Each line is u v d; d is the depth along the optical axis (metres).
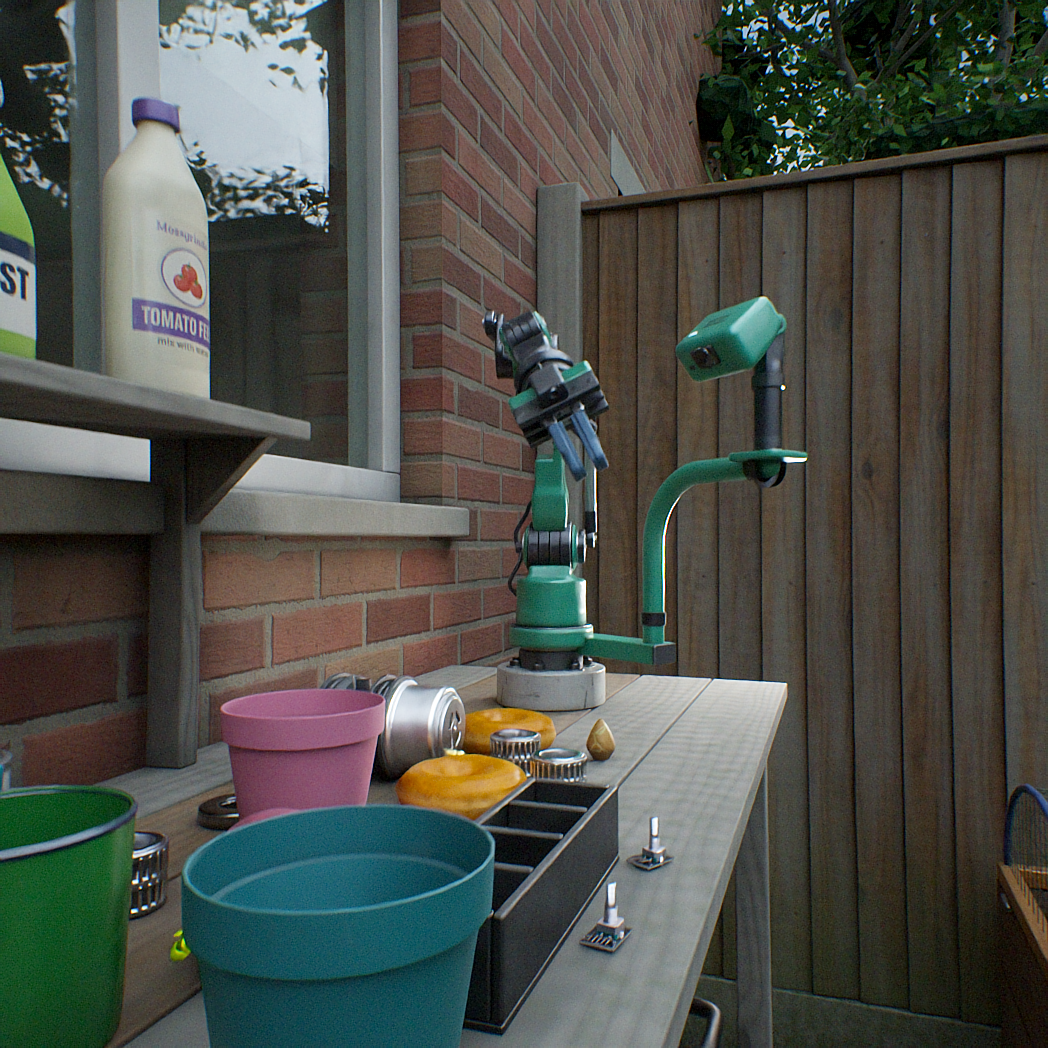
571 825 0.552
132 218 0.702
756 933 1.296
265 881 0.362
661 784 0.789
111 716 0.845
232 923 0.283
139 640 0.877
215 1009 0.298
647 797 0.749
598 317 2.015
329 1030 0.284
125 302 0.700
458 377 1.606
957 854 1.757
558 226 2.005
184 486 0.853
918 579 1.788
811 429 1.854
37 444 0.866
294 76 1.471
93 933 0.380
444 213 1.555
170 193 0.722
